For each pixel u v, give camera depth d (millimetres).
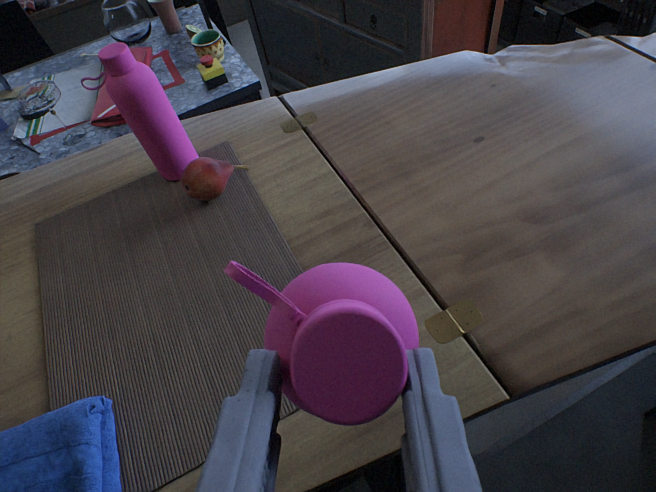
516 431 1294
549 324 504
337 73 1815
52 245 685
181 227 669
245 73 1360
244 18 3058
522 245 571
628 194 596
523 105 732
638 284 517
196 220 674
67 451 455
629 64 756
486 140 695
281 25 1918
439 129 725
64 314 603
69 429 465
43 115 1374
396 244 604
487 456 1266
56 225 711
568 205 598
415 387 144
